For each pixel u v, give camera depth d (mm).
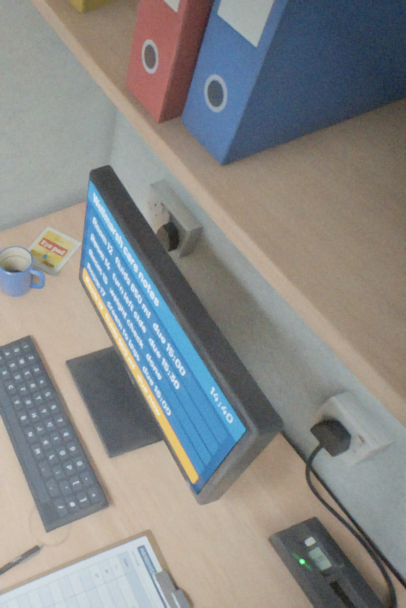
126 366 1090
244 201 541
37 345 1246
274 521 1028
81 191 1482
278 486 1060
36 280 1346
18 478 1087
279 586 975
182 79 573
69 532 1030
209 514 1037
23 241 1416
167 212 1176
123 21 715
